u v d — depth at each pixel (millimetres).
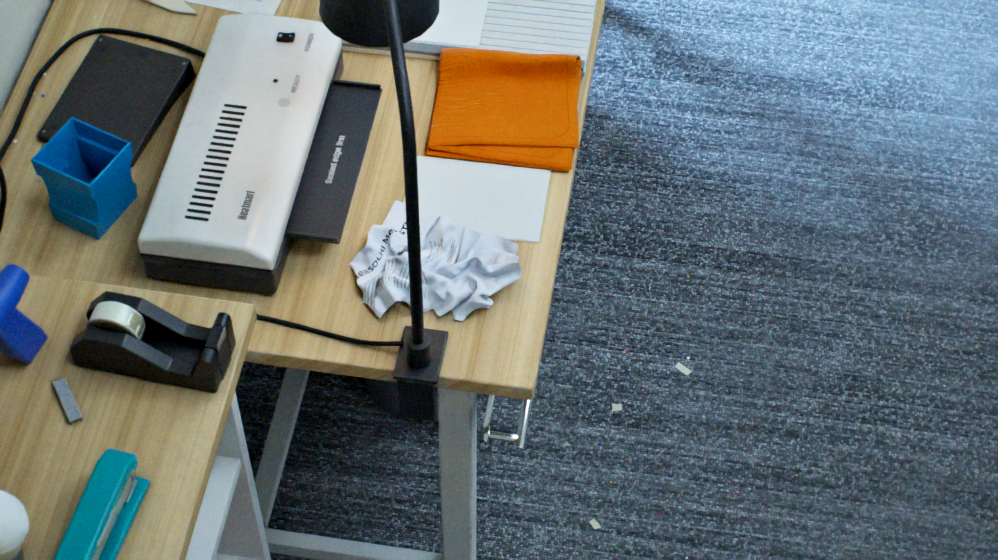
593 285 2929
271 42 2089
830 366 2837
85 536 1570
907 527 2661
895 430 2765
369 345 1937
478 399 2788
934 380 2823
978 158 3109
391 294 1937
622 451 2738
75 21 2232
